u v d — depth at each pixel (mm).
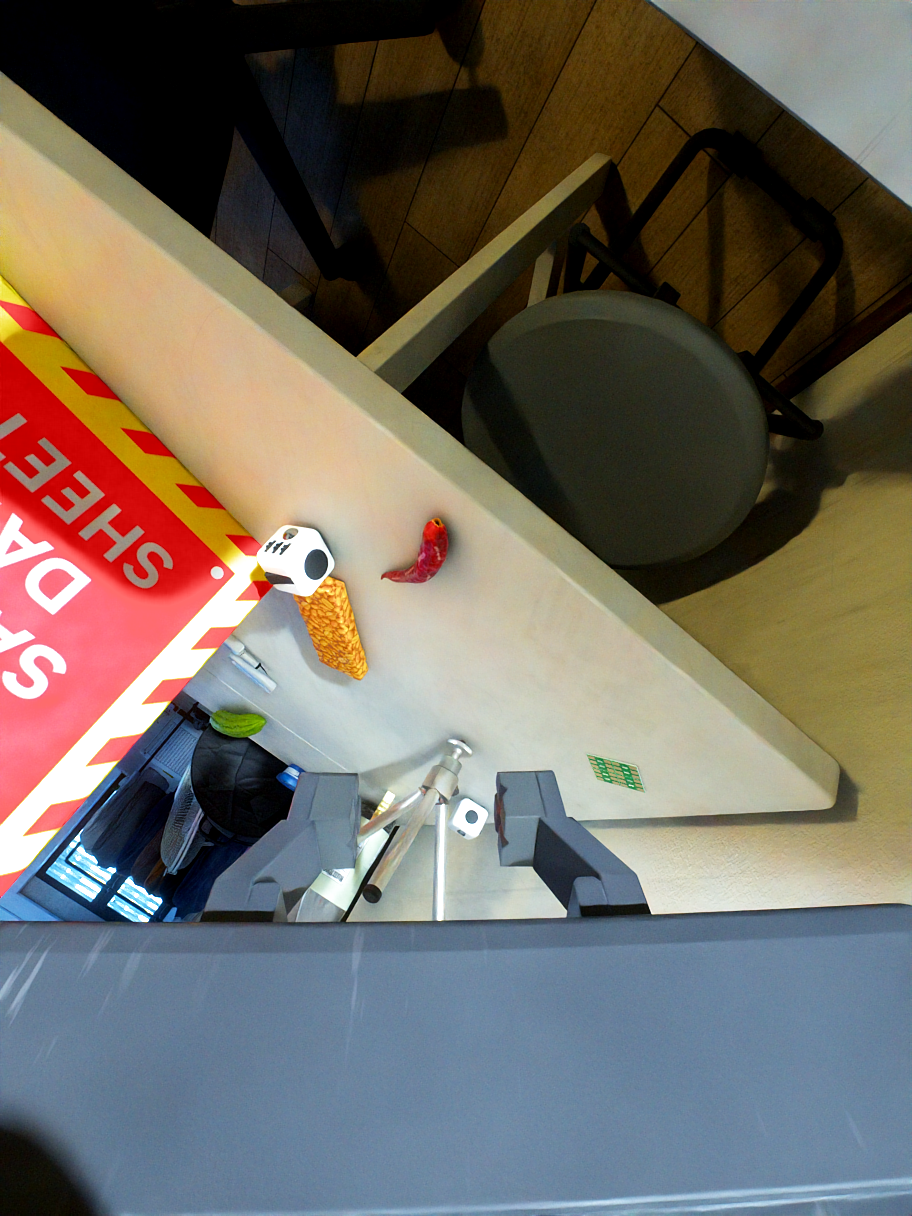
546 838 127
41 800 294
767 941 92
